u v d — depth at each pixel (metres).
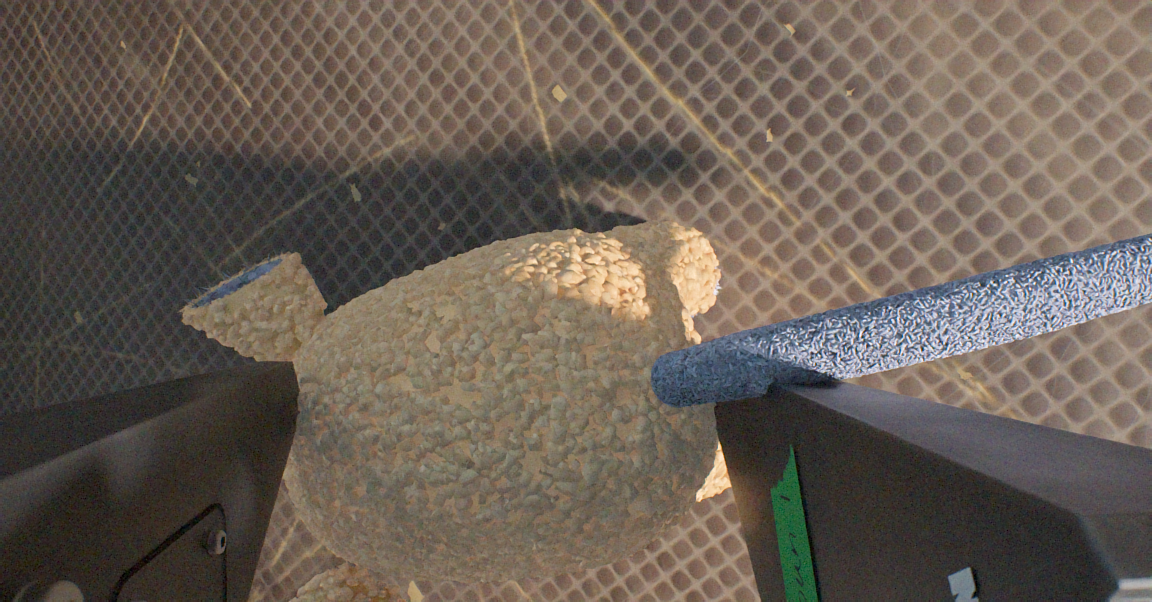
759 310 0.165
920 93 0.149
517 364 0.113
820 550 0.094
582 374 0.114
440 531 0.120
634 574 0.183
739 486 0.127
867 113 0.153
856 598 0.084
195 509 0.093
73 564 0.067
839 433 0.089
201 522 0.095
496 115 0.187
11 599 0.058
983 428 0.080
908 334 0.106
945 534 0.067
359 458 0.123
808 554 0.097
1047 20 0.140
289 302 0.152
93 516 0.070
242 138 0.220
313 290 0.156
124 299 0.246
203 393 0.099
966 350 0.107
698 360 0.116
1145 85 0.134
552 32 0.179
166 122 0.231
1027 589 0.056
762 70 0.161
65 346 0.260
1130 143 0.136
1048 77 0.140
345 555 0.142
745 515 0.124
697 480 0.132
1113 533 0.050
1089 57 0.137
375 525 0.125
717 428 0.141
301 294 0.154
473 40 0.187
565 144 0.180
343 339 0.132
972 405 0.150
